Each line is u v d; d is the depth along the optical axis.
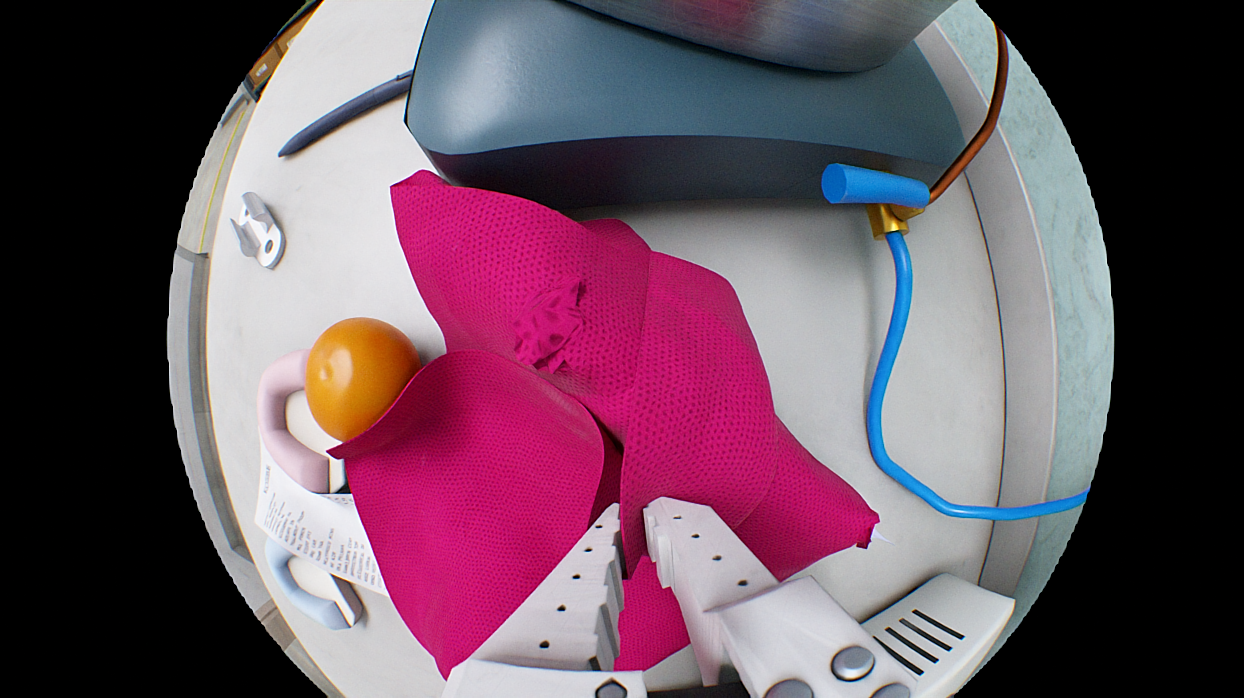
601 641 0.057
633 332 0.112
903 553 0.183
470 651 0.108
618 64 0.097
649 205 0.173
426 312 0.154
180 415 0.469
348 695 0.111
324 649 0.119
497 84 0.091
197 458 0.570
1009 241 0.187
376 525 0.138
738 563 0.068
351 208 0.150
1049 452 0.149
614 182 0.133
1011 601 0.090
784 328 0.179
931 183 0.147
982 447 0.201
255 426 0.131
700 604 0.058
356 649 0.127
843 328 0.184
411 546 0.142
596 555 0.078
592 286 0.110
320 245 0.146
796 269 0.182
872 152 0.120
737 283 0.176
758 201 0.182
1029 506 0.114
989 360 0.206
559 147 0.104
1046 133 0.109
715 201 0.178
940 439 0.192
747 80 0.103
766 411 0.112
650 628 0.153
